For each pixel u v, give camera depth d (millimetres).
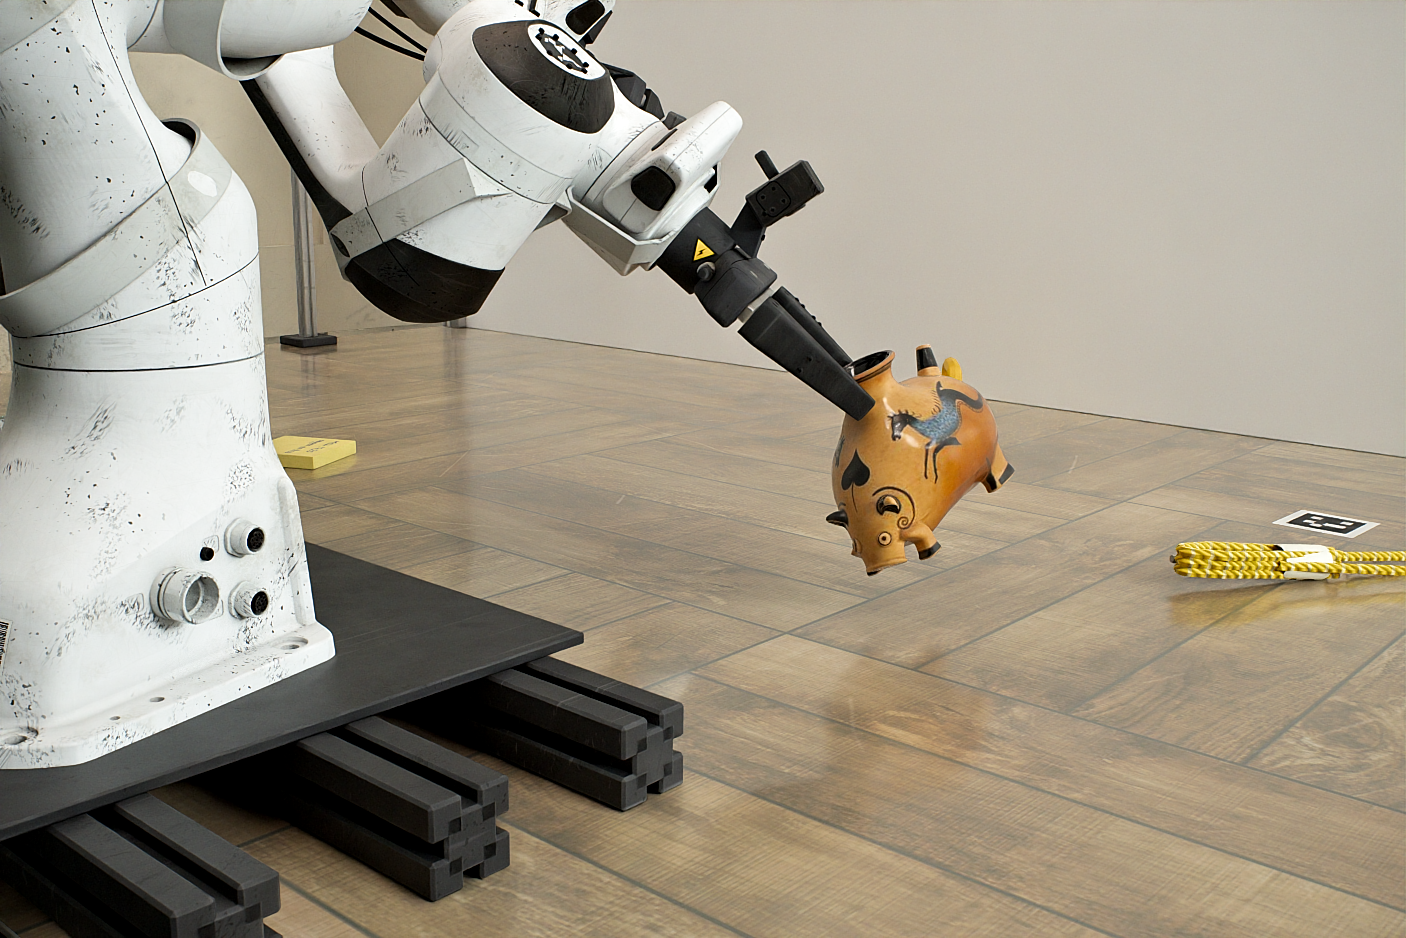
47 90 573
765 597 920
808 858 580
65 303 601
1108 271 1553
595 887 555
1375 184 1359
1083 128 1546
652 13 1932
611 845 588
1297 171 1404
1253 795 642
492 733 669
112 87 583
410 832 542
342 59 2830
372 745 594
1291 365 1438
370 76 2895
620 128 846
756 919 533
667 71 1930
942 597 925
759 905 543
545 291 2163
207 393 633
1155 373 1535
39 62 568
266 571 660
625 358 1977
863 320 1780
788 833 601
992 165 1626
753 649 823
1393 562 1019
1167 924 533
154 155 599
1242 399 1477
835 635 849
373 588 776
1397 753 690
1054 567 996
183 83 2623
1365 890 560
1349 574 988
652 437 1432
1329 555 961
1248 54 1418
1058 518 1131
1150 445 1424
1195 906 546
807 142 1794
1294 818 620
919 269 1713
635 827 604
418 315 812
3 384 1698
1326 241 1396
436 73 779
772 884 559
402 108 2961
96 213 596
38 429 618
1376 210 1362
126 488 602
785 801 630
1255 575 953
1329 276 1400
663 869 569
